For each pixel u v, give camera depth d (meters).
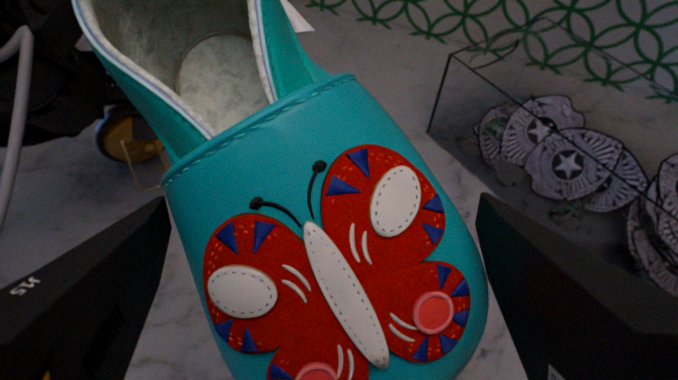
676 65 0.646
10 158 0.214
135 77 0.108
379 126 0.112
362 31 0.749
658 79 0.667
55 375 0.082
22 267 0.447
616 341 0.077
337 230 0.103
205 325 0.424
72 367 0.087
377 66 0.692
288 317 0.105
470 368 0.416
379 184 0.105
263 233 0.101
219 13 0.144
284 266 0.102
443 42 0.742
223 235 0.102
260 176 0.101
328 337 0.107
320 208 0.103
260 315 0.105
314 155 0.103
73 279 0.087
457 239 0.119
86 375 0.091
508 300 0.111
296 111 0.101
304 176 0.103
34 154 0.538
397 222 0.106
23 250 0.459
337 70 0.679
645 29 0.630
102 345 0.096
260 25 0.109
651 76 0.668
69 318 0.085
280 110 0.100
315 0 0.770
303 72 0.119
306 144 0.102
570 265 0.091
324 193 0.102
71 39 0.268
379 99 0.644
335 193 0.102
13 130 0.217
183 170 0.103
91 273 0.091
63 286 0.085
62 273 0.089
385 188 0.105
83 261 0.093
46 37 0.252
